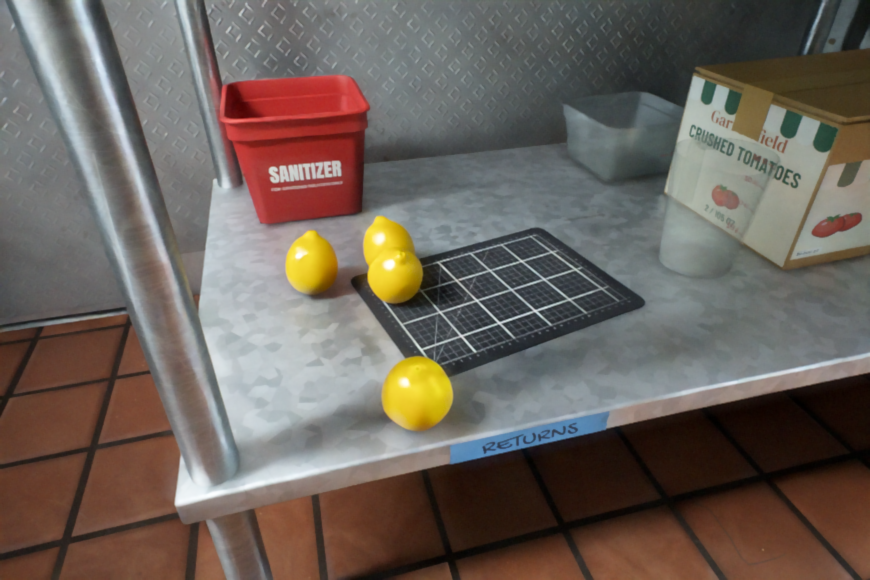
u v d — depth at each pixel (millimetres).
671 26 1135
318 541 731
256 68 978
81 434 878
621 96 1188
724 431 880
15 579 696
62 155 947
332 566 703
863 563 710
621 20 1101
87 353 1031
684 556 714
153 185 348
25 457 844
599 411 548
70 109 304
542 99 1145
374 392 567
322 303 692
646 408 564
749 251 790
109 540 735
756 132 751
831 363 605
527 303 687
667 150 1103
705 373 590
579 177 1001
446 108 1103
